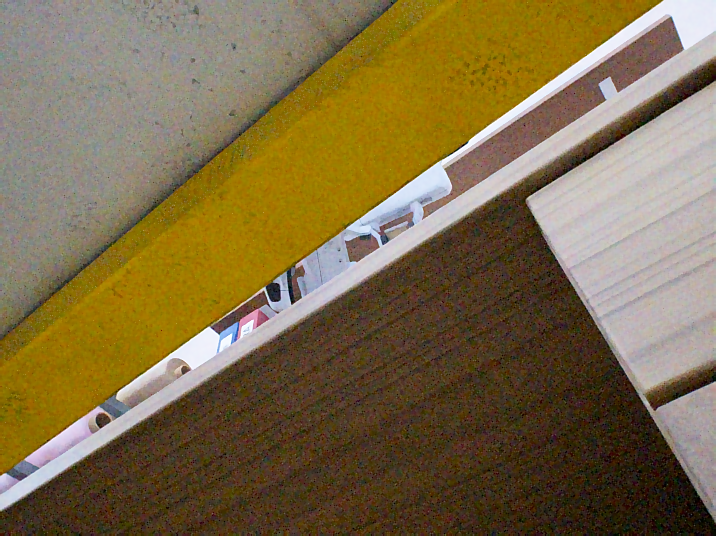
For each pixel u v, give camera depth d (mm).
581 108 1147
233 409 483
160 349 167
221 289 155
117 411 1549
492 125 1723
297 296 1389
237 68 152
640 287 271
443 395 487
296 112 136
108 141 162
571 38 121
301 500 565
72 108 156
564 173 369
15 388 173
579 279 298
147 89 154
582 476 566
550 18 119
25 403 177
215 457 519
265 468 533
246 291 156
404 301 424
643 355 247
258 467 531
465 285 419
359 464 536
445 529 610
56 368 169
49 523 566
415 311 431
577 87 1122
